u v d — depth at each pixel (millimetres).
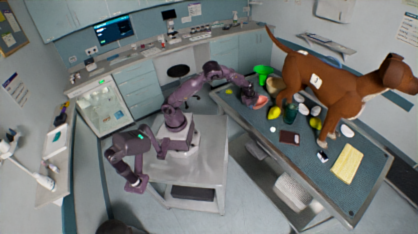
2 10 616
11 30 708
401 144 1456
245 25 2514
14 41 735
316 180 692
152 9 1926
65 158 774
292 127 937
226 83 2838
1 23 607
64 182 665
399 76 371
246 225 1299
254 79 1330
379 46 1322
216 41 2144
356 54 1606
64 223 697
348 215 553
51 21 1154
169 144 867
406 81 373
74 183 1039
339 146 809
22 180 558
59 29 1249
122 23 1776
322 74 656
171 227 1318
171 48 1888
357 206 570
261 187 1320
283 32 2416
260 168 1448
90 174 1377
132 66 1754
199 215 1391
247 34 2327
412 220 999
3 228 349
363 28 1385
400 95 1314
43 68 1134
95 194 1279
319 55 2061
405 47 1084
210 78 661
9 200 435
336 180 675
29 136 734
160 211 1426
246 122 996
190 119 965
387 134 1600
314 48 2092
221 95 1197
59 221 682
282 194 1256
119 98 1853
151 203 1483
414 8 853
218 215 1382
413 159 1346
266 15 2515
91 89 1623
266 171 1421
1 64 603
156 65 2489
